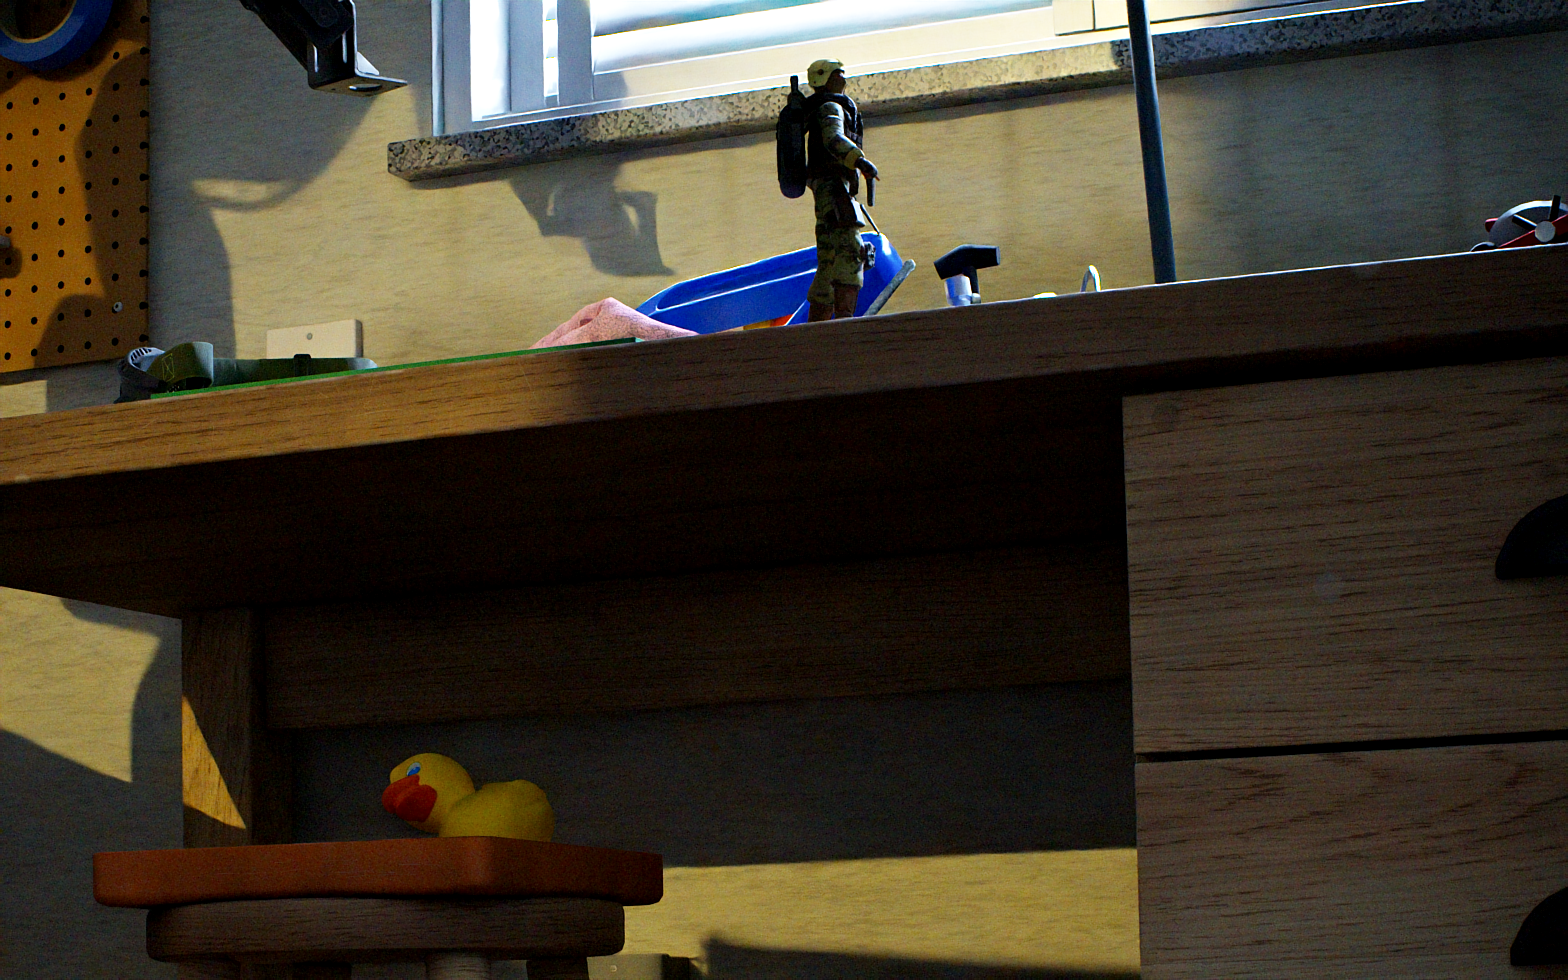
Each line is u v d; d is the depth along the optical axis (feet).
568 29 8.432
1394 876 5.342
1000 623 7.450
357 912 6.085
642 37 8.402
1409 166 7.326
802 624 7.652
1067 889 7.560
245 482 6.425
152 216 8.733
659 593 7.810
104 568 7.533
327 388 6.096
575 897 6.301
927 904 7.700
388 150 8.312
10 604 8.843
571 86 8.417
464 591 8.032
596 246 8.172
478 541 7.246
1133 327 5.453
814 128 5.930
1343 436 5.423
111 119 8.723
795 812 7.854
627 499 6.721
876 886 7.756
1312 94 7.430
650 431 5.973
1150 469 5.560
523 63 8.585
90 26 8.658
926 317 5.609
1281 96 7.461
